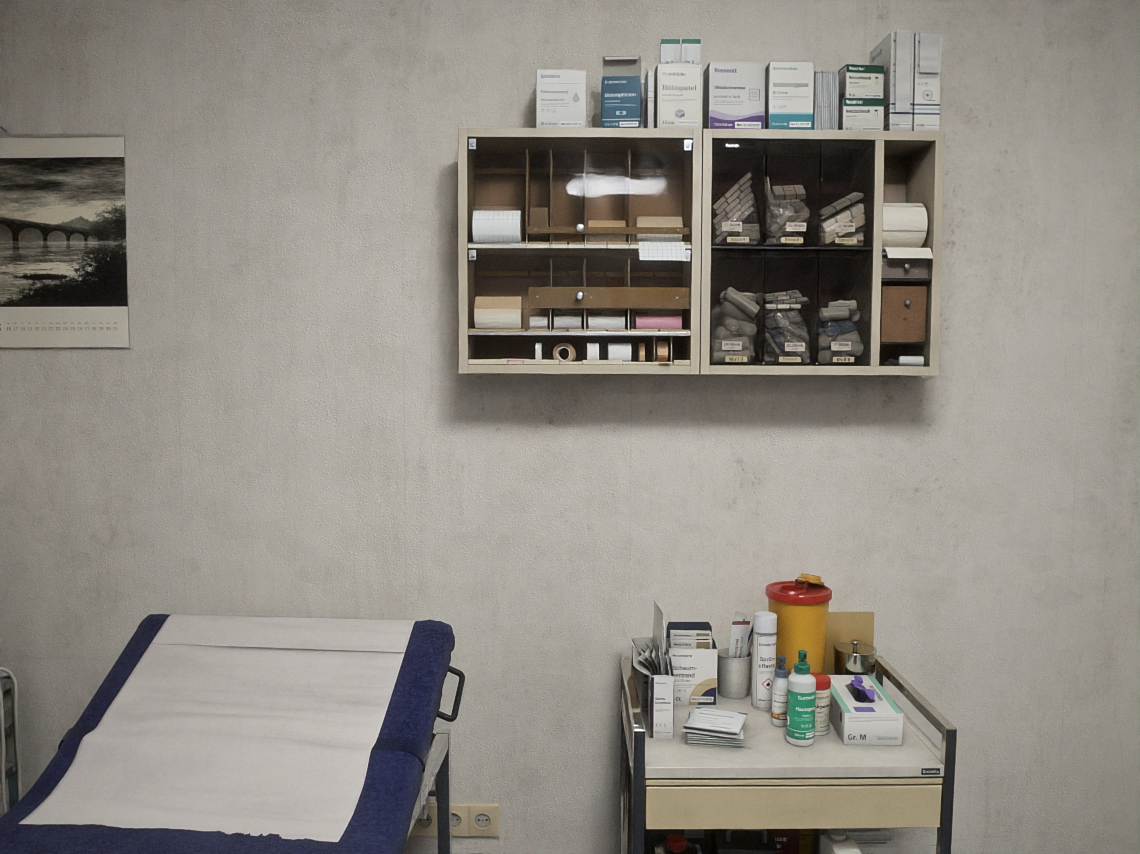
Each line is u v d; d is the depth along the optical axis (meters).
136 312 2.193
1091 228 2.183
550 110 2.003
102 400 2.208
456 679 2.261
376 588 2.244
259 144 2.164
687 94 2.002
